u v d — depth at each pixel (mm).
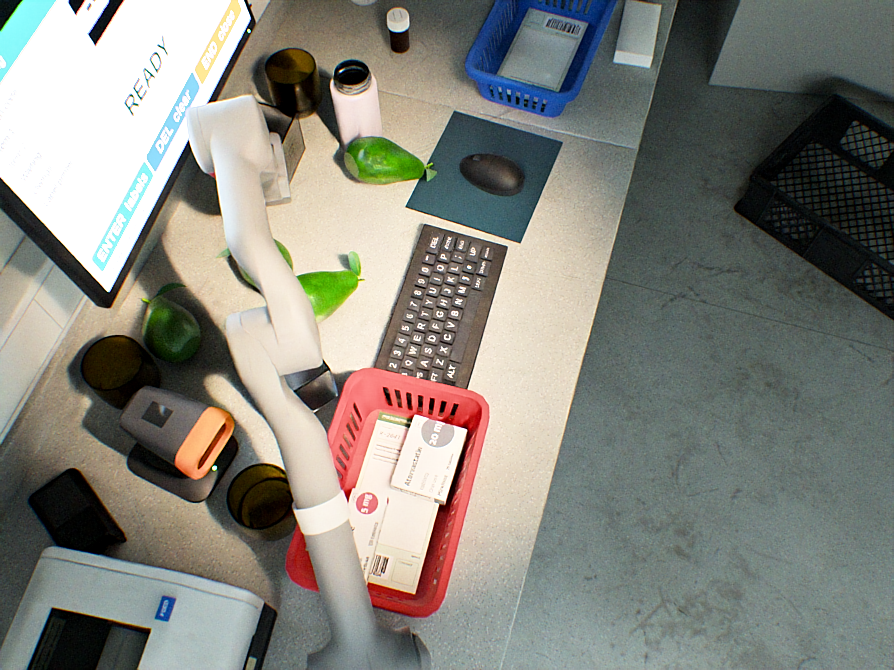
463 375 1042
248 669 828
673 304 2144
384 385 983
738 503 1898
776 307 2136
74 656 868
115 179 779
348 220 1165
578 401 2021
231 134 752
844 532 1864
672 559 1841
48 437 1019
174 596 764
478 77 1195
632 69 1292
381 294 1108
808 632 1766
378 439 1008
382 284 1115
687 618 1783
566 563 1840
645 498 1906
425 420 995
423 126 1243
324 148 1226
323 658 772
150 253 1139
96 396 1044
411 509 967
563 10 1338
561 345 1069
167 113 842
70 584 770
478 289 1094
